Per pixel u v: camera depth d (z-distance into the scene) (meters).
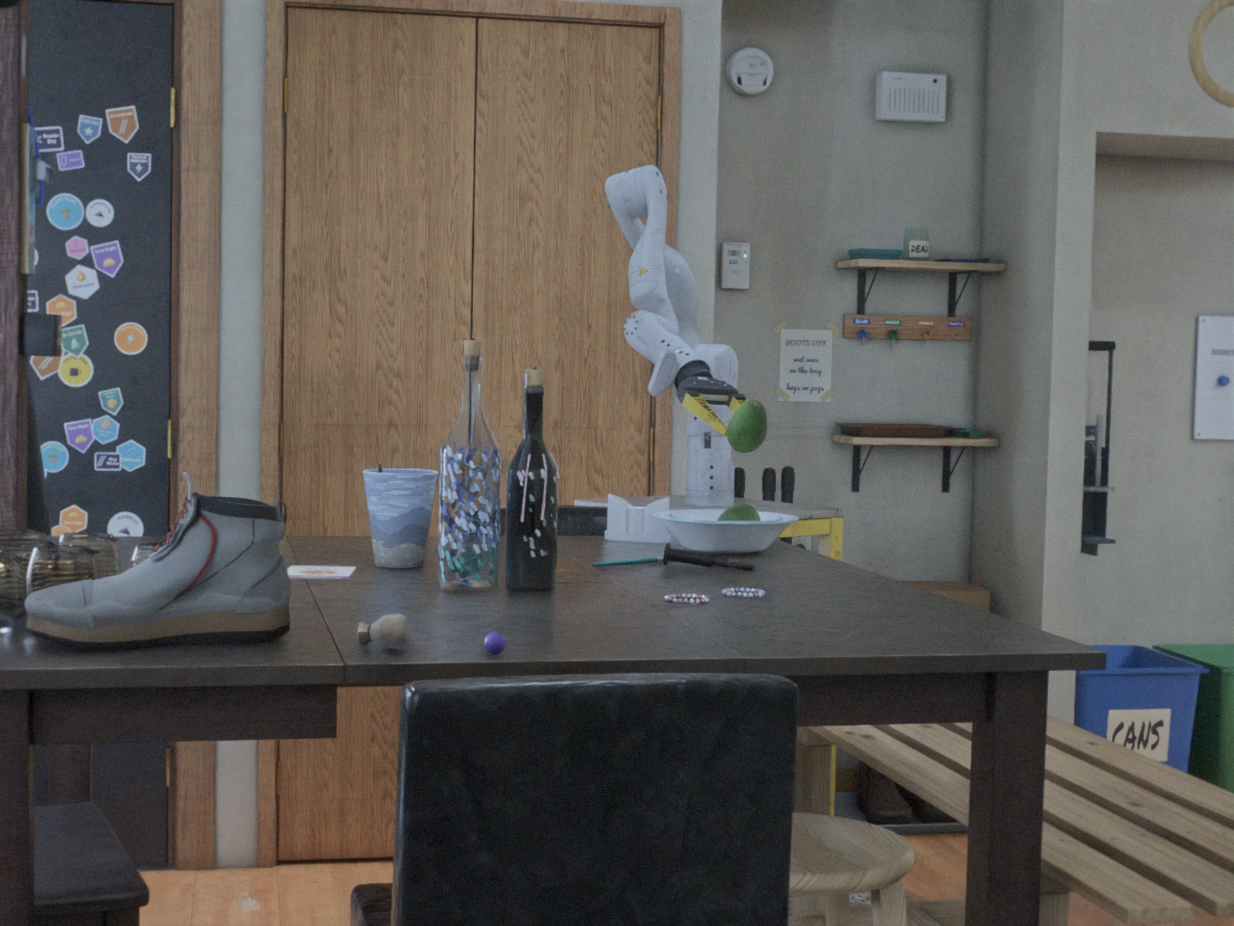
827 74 5.079
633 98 4.475
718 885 1.739
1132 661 5.318
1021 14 4.932
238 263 4.317
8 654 2.024
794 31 5.053
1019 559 4.916
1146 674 4.924
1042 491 4.777
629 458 4.533
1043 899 2.405
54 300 4.243
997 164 5.084
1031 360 4.852
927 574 5.234
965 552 5.252
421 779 1.669
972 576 5.233
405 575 2.807
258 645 2.125
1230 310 5.363
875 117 5.107
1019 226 4.935
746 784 1.733
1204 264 5.337
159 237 4.280
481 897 1.689
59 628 2.053
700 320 4.542
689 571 2.939
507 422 4.466
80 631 2.054
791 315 5.105
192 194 4.272
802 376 5.122
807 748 3.312
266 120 4.294
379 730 4.455
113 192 4.253
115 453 4.292
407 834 1.679
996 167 5.090
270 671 1.997
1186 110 4.757
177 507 4.327
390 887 2.135
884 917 2.376
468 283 4.427
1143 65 4.726
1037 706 2.255
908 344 5.177
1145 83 4.730
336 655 2.069
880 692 2.227
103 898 2.125
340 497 4.400
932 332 5.174
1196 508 5.383
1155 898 2.193
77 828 2.402
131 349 4.284
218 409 4.330
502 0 4.382
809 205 5.094
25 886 2.003
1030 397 4.856
